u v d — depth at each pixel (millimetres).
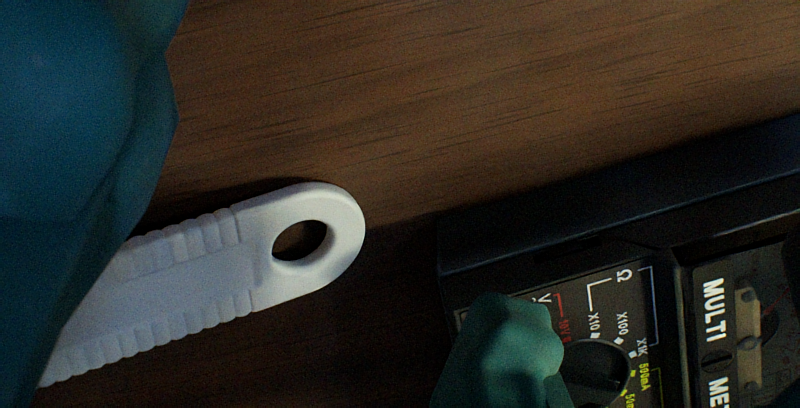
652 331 337
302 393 362
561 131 329
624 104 328
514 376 283
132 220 65
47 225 56
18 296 52
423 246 341
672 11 315
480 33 308
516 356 284
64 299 57
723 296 326
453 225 334
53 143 54
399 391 370
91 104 54
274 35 297
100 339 318
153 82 63
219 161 313
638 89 327
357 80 308
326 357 357
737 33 323
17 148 54
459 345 291
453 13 303
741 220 323
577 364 342
